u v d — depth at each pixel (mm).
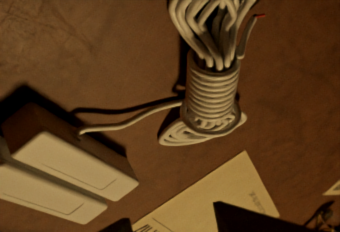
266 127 215
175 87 160
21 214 174
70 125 147
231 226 70
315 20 169
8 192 139
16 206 168
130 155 179
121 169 163
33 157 131
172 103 162
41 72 126
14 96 128
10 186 137
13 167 132
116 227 83
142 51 139
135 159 182
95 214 174
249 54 166
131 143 173
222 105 149
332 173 314
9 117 133
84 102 144
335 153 287
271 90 192
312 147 261
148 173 196
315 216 378
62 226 195
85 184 155
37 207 152
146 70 146
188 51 144
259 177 256
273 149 238
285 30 165
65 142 134
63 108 141
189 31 135
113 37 129
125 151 175
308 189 316
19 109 132
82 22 120
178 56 148
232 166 229
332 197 359
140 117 157
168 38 140
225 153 216
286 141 238
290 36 169
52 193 150
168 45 142
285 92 199
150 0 125
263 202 290
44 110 136
